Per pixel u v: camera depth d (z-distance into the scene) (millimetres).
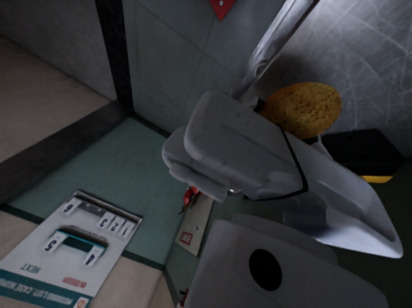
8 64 1277
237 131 95
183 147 88
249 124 102
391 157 157
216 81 996
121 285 896
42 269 776
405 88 149
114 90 1452
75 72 1442
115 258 935
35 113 1177
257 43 751
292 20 301
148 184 1297
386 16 119
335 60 151
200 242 681
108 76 1324
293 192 75
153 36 905
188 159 85
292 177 76
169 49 935
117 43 1028
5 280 707
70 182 1037
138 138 1496
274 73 180
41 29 1166
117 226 1006
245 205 523
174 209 1291
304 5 280
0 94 1129
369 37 131
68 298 768
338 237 89
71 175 1061
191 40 848
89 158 1178
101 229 976
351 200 103
